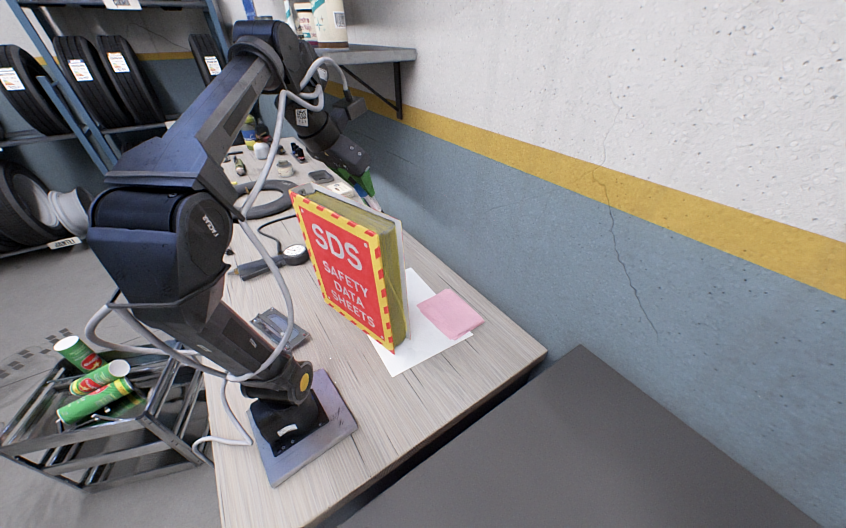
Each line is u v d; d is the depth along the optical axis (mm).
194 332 282
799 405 352
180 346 1271
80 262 2427
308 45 443
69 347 1109
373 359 654
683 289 409
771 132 296
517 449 440
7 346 1788
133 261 246
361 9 808
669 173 376
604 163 435
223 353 324
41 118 1992
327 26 609
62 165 2539
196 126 279
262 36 357
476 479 411
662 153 374
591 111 425
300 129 465
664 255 413
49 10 2129
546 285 611
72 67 1951
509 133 554
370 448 516
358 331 714
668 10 325
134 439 1191
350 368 637
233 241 1017
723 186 339
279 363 409
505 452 437
